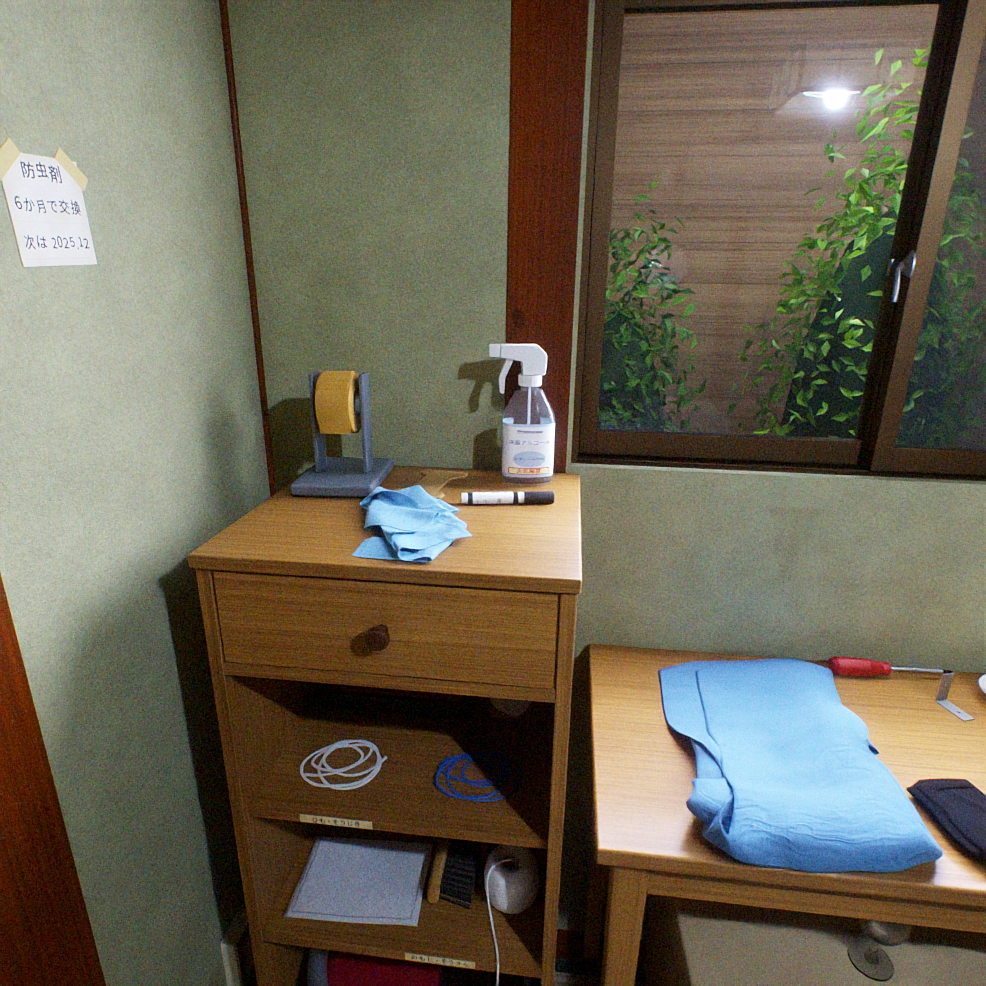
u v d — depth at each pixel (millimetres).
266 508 877
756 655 1131
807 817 714
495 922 937
